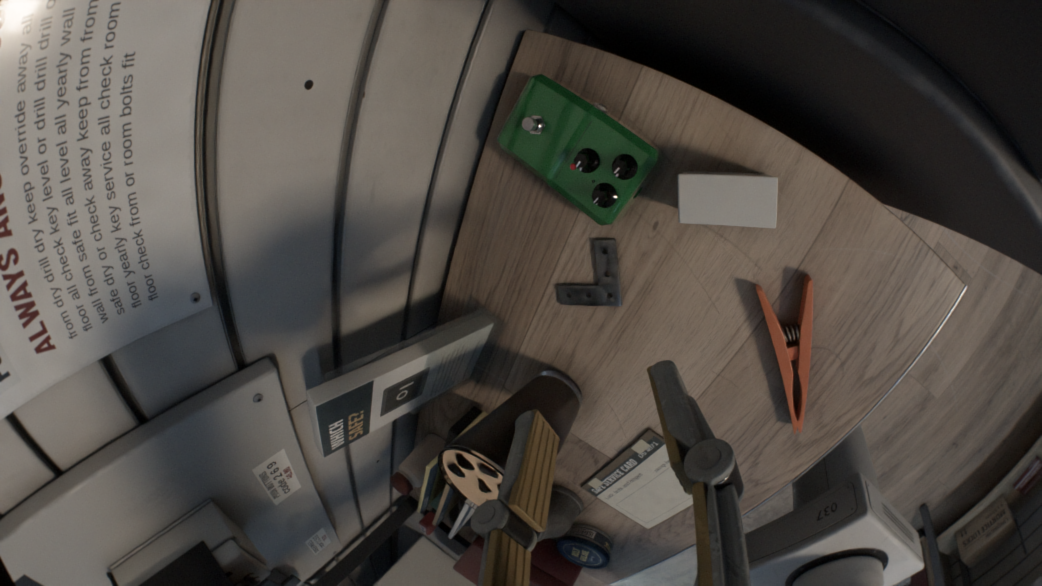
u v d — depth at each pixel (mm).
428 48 216
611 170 249
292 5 115
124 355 101
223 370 185
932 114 78
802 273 235
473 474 258
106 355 92
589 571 499
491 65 283
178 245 121
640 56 361
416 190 298
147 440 112
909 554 211
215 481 178
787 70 160
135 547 83
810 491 417
